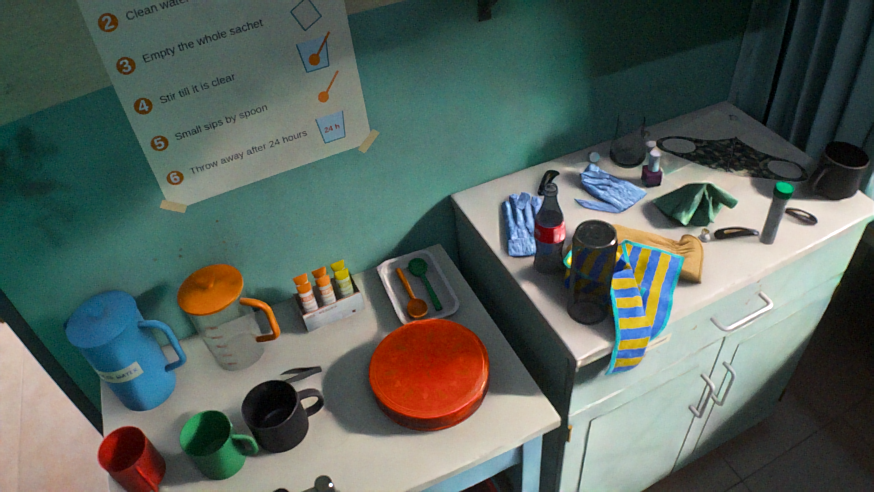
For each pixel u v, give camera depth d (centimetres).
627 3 114.1
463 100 112.3
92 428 188.8
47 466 178.9
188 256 107.4
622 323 95.3
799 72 127.5
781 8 122.7
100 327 92.9
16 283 95.2
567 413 107.9
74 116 84.1
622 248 104.2
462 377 100.0
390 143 111.4
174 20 82.5
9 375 206.7
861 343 188.8
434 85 107.8
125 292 99.1
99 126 86.7
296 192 109.2
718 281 102.1
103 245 98.6
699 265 102.2
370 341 113.1
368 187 115.3
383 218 121.4
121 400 103.1
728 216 113.5
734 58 136.0
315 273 113.1
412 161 115.9
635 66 124.8
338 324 116.6
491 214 119.1
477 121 116.6
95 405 118.4
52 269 96.8
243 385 107.8
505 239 113.7
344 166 110.2
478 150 121.1
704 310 105.3
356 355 111.0
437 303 116.0
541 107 121.1
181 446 90.2
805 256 111.2
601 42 117.3
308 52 94.2
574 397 103.7
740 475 162.0
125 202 95.9
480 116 116.2
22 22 73.4
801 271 114.5
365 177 113.6
